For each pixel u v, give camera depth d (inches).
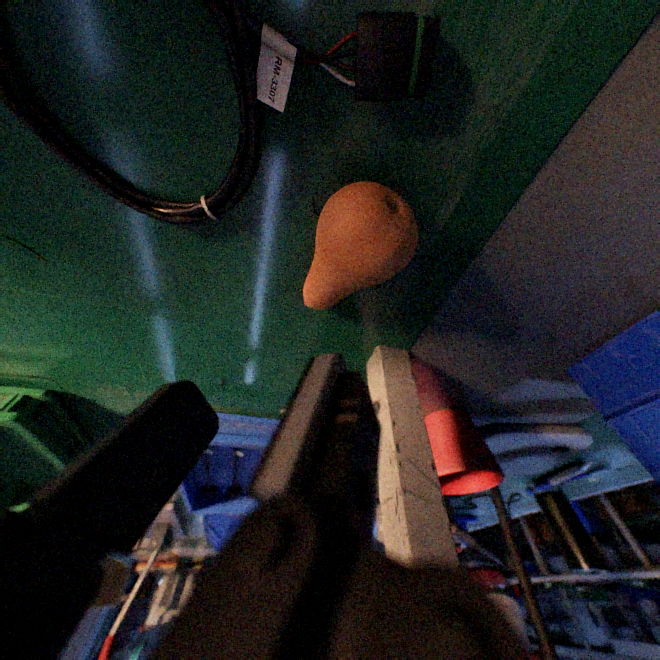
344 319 11.48
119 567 204.87
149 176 7.58
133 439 2.66
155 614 63.09
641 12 5.90
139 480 2.65
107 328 11.53
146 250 9.10
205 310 10.97
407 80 5.97
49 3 5.65
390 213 6.49
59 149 6.84
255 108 6.20
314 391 2.19
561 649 130.03
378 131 6.97
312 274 8.46
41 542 2.09
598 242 9.34
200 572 72.03
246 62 5.71
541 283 10.46
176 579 70.90
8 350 12.34
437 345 12.81
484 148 7.29
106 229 8.60
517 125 6.98
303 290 9.50
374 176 7.69
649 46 6.26
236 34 5.52
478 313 11.46
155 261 9.39
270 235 8.84
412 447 9.55
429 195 8.08
